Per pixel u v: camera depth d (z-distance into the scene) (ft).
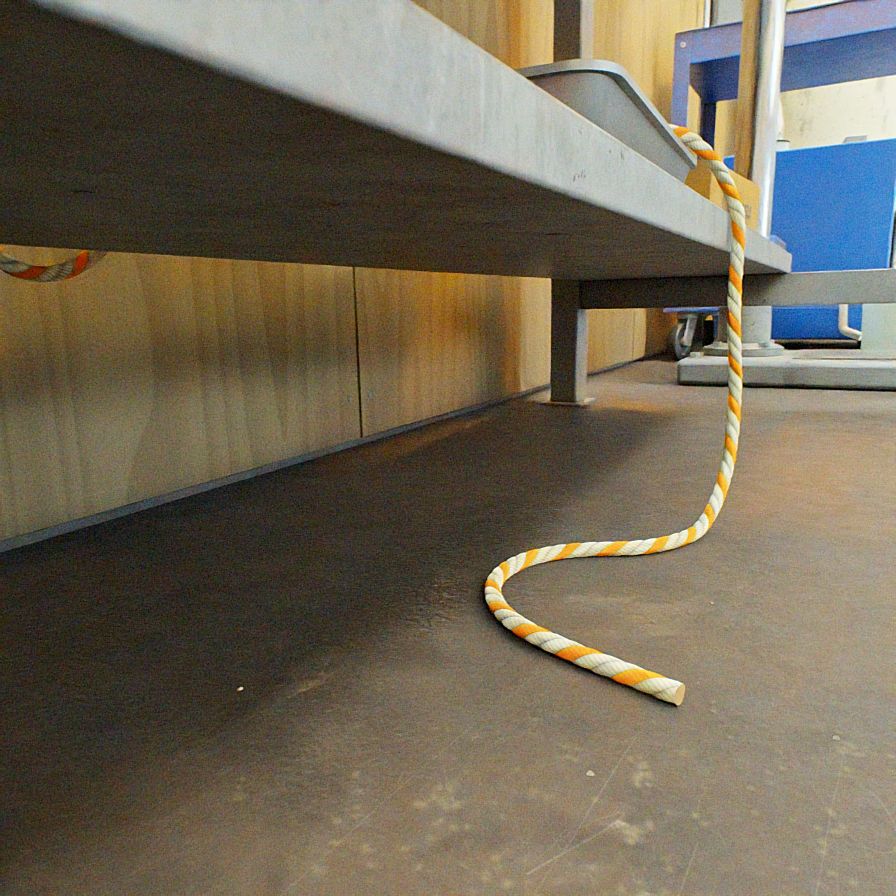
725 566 1.482
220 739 0.923
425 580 1.439
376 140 0.487
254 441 2.275
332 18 0.404
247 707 0.995
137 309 1.868
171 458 1.998
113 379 1.822
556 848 0.728
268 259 1.640
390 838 0.746
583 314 3.814
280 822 0.773
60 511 1.725
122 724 0.963
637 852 0.721
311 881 0.694
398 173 0.609
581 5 3.453
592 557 1.549
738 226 1.675
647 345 6.653
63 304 1.694
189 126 0.442
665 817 0.769
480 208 0.841
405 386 3.034
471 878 0.693
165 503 2.056
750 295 3.372
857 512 1.836
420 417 3.161
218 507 2.003
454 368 3.402
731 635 1.179
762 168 4.538
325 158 0.542
